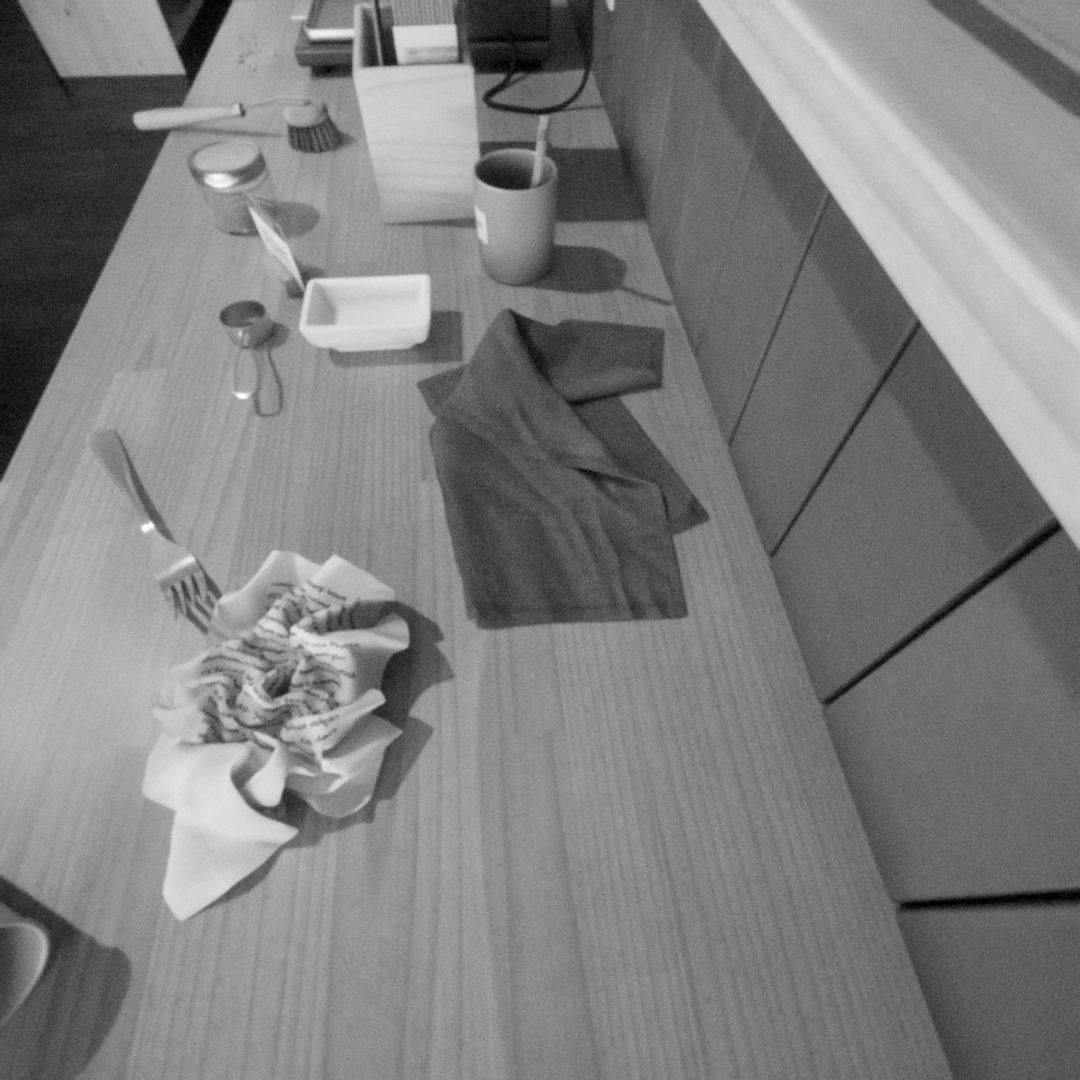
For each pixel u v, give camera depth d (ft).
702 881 0.973
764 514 1.289
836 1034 0.871
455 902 0.951
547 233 1.724
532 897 0.957
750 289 1.263
